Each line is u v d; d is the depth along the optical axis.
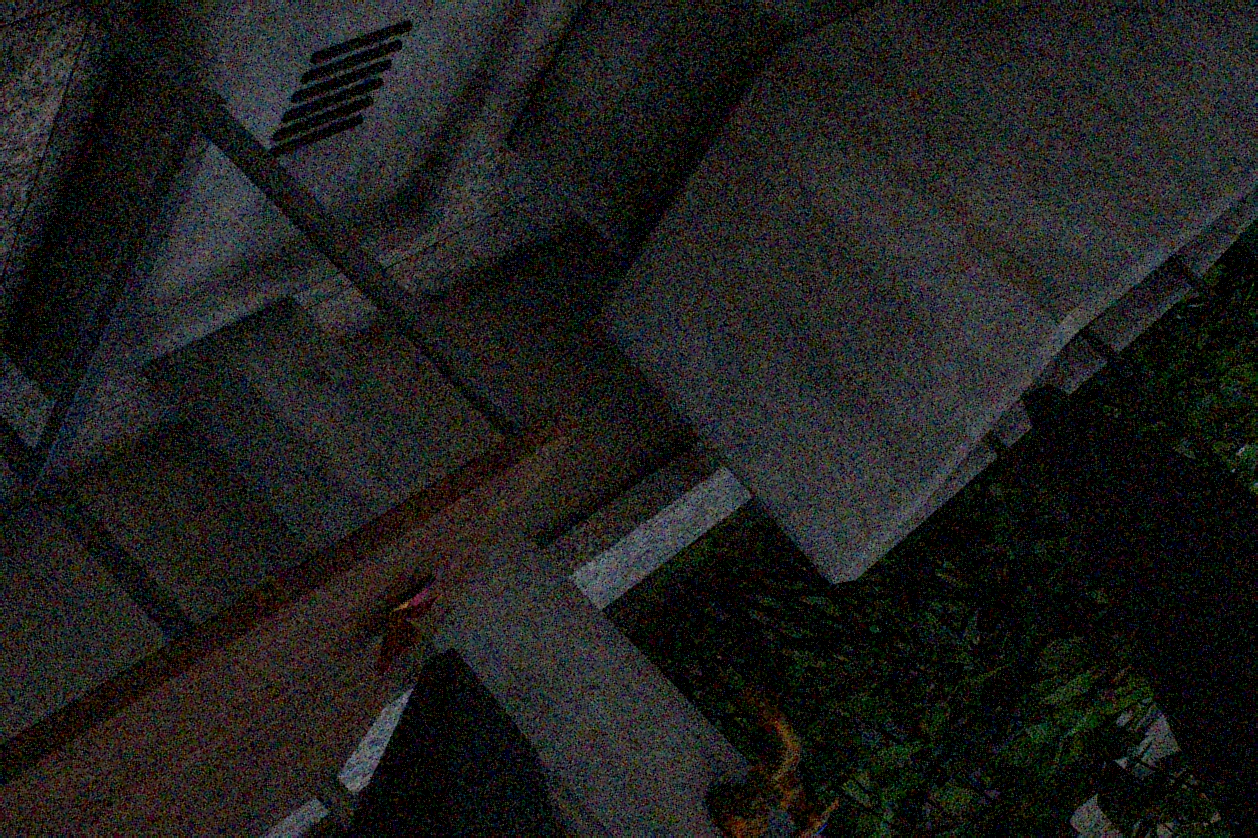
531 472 1.355
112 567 1.650
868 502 2.070
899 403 2.010
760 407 2.109
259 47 1.628
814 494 2.106
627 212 2.238
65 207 1.649
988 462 2.353
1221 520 0.086
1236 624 0.080
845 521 2.094
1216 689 0.081
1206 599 0.082
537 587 1.897
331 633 1.273
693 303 2.114
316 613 1.210
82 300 1.679
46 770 1.040
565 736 1.832
